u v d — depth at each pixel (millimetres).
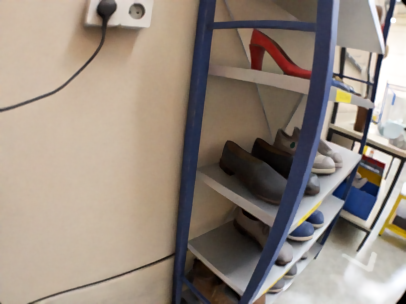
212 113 681
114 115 488
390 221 1447
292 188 394
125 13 370
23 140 362
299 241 807
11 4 263
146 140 567
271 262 457
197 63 548
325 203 1096
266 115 832
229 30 607
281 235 423
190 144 620
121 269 661
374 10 463
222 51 620
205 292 817
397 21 13137
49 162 418
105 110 470
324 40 295
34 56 323
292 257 696
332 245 1423
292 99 975
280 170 660
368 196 1313
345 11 506
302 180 376
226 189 582
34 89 347
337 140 1810
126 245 641
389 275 1075
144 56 482
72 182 470
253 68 574
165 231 732
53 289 501
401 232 1320
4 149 336
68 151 442
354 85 1786
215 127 710
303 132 362
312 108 341
